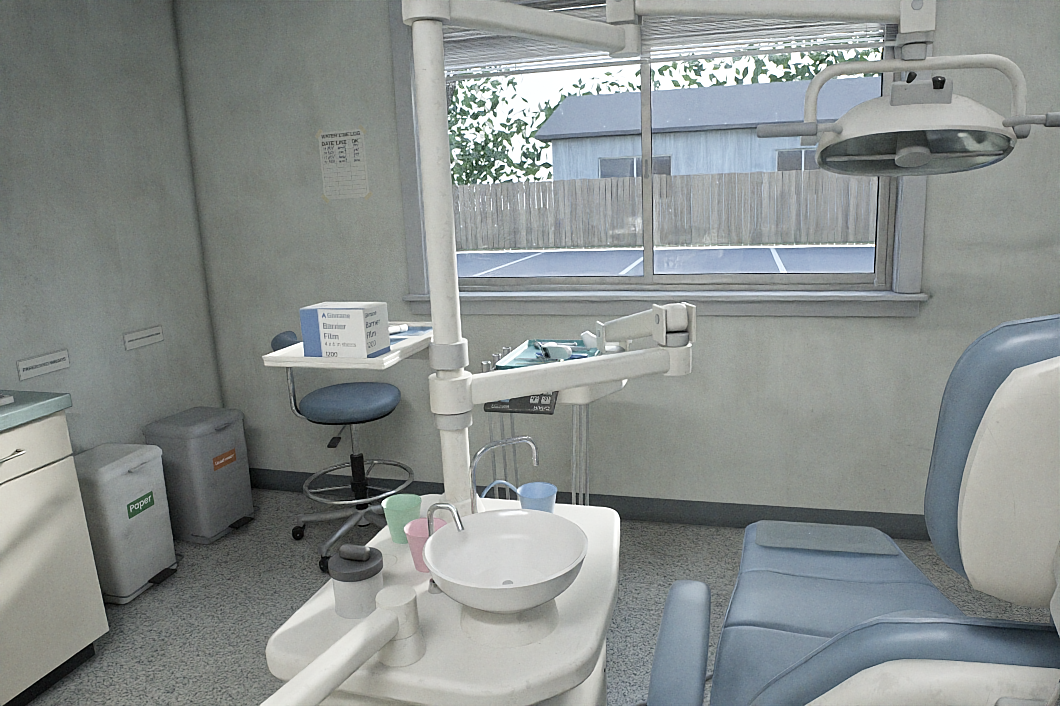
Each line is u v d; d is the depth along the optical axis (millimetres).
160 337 3058
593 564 1187
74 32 2595
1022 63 2286
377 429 3248
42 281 2509
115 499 2428
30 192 2452
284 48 2974
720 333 2748
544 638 992
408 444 3222
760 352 2722
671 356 1517
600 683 1407
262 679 2067
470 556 1085
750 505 2857
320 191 3071
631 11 1546
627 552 2734
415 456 3225
